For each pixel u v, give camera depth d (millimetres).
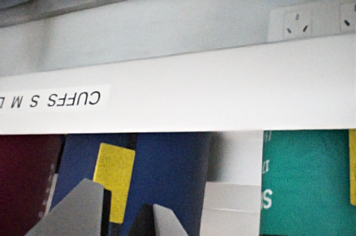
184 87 183
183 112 178
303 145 191
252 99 164
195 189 242
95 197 62
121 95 200
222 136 318
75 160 235
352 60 150
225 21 458
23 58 622
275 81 162
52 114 219
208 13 475
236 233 362
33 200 317
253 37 432
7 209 296
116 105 199
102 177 210
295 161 192
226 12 462
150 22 516
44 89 230
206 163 265
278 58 165
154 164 224
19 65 620
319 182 181
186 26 484
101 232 56
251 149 305
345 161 180
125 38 528
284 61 164
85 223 53
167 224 65
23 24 657
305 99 153
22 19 644
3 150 300
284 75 161
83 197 60
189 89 181
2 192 294
